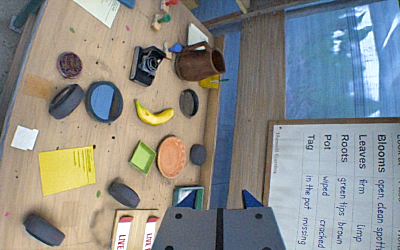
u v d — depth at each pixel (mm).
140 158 729
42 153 474
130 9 691
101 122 597
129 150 698
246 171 961
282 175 859
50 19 480
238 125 1030
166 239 155
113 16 635
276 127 914
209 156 1025
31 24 957
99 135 608
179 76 894
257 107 994
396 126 661
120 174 667
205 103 1080
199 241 152
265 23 1057
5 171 408
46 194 478
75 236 534
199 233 160
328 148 781
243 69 1076
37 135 467
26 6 899
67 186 524
